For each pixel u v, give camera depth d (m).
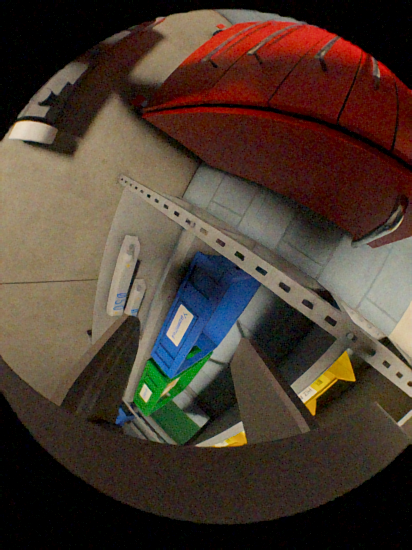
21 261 0.365
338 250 0.558
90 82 0.218
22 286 0.395
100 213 0.602
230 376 0.779
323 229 0.584
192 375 0.795
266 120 0.213
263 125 0.232
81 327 0.785
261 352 0.070
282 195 0.657
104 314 0.761
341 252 0.552
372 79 0.083
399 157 0.113
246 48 0.187
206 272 0.392
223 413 0.743
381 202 0.214
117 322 0.060
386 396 0.261
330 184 0.300
